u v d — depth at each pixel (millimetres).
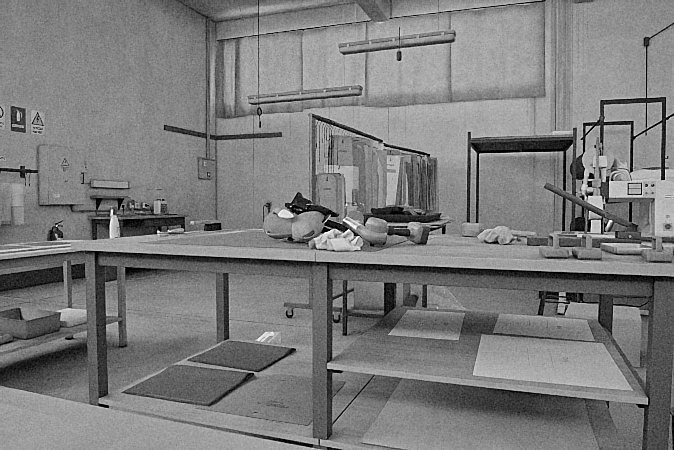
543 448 1501
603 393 1296
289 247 1652
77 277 6826
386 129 8738
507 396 1918
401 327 2005
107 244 1805
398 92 8572
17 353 3410
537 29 7729
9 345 2844
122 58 7529
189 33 9054
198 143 9389
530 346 1731
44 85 6274
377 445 1540
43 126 6275
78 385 2831
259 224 9662
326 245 1582
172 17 8596
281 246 1689
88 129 6959
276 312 4796
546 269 1304
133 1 7707
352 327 4227
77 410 365
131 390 1958
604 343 1764
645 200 4602
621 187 4592
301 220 1731
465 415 1747
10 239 5884
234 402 1868
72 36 6655
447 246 1716
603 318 2082
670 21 7199
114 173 7436
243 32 9625
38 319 3031
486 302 5283
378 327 2011
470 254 1451
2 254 2727
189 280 6733
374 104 8679
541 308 4305
